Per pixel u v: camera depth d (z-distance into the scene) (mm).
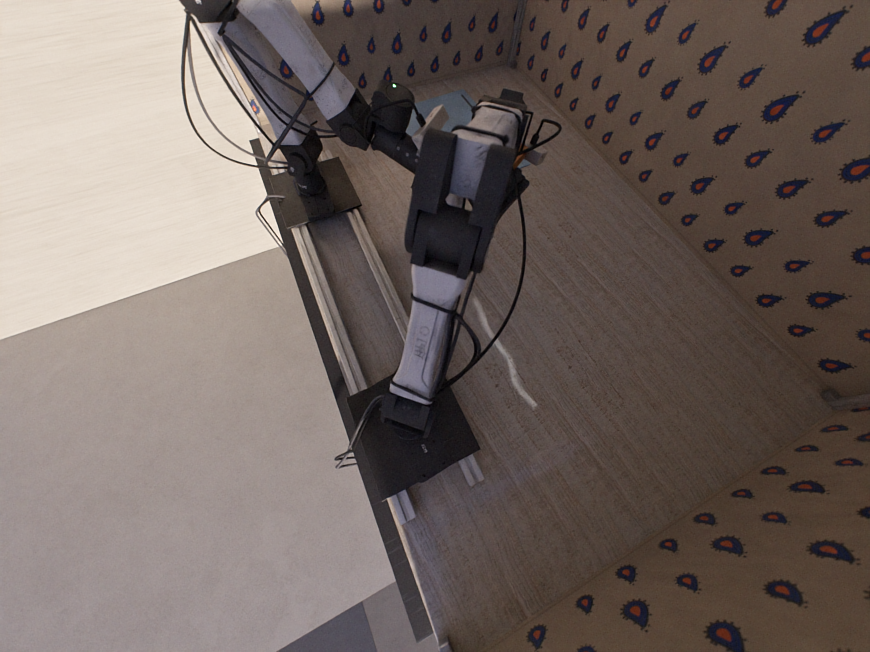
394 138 578
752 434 601
